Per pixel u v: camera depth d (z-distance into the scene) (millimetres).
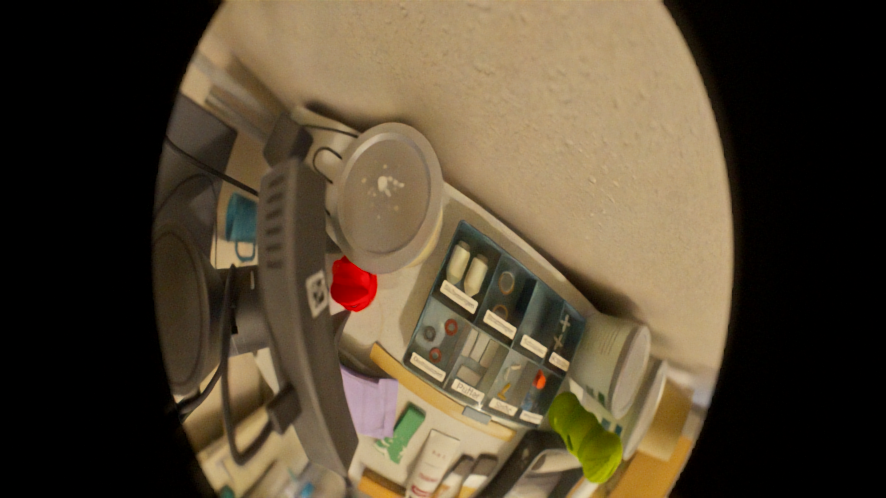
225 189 195
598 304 243
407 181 130
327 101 213
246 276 67
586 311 227
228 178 53
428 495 178
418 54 91
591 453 93
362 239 128
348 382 189
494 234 232
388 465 217
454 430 221
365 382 190
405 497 193
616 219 89
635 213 67
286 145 193
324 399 52
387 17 66
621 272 124
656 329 107
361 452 218
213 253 181
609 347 137
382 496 188
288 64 126
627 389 101
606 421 137
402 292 229
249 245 232
